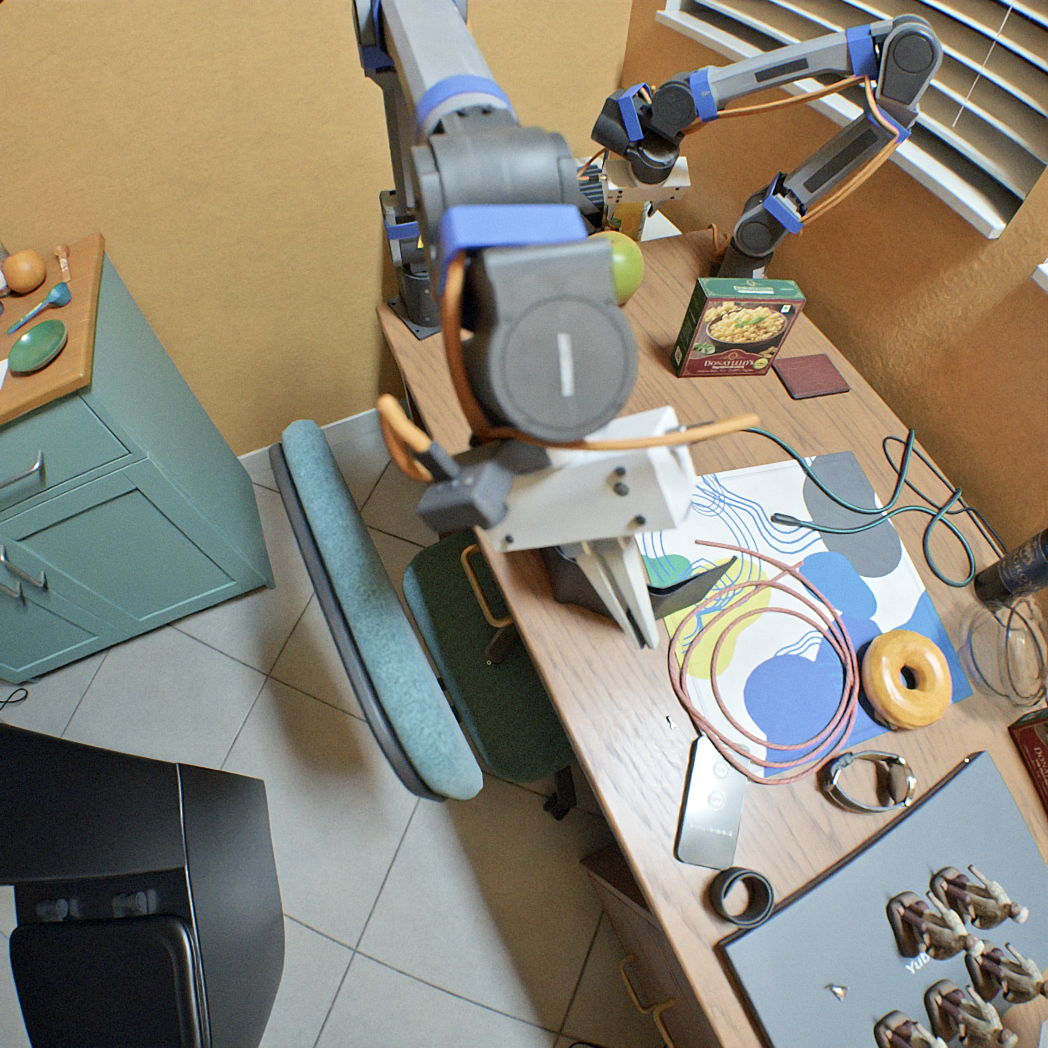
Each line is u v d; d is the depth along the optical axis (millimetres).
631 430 270
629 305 740
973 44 409
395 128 450
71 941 595
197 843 743
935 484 621
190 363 1099
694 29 699
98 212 745
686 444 256
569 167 215
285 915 986
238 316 1063
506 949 981
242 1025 680
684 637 519
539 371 192
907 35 370
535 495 293
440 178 209
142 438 775
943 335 597
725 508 588
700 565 555
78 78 557
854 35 408
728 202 852
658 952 562
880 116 447
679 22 716
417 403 647
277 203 901
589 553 316
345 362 1307
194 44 607
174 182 775
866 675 483
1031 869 392
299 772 1125
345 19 676
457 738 360
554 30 814
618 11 813
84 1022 541
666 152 625
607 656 511
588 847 1080
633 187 701
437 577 844
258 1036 738
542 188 216
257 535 1316
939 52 367
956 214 510
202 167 779
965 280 538
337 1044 873
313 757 1142
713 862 421
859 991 355
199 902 688
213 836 799
